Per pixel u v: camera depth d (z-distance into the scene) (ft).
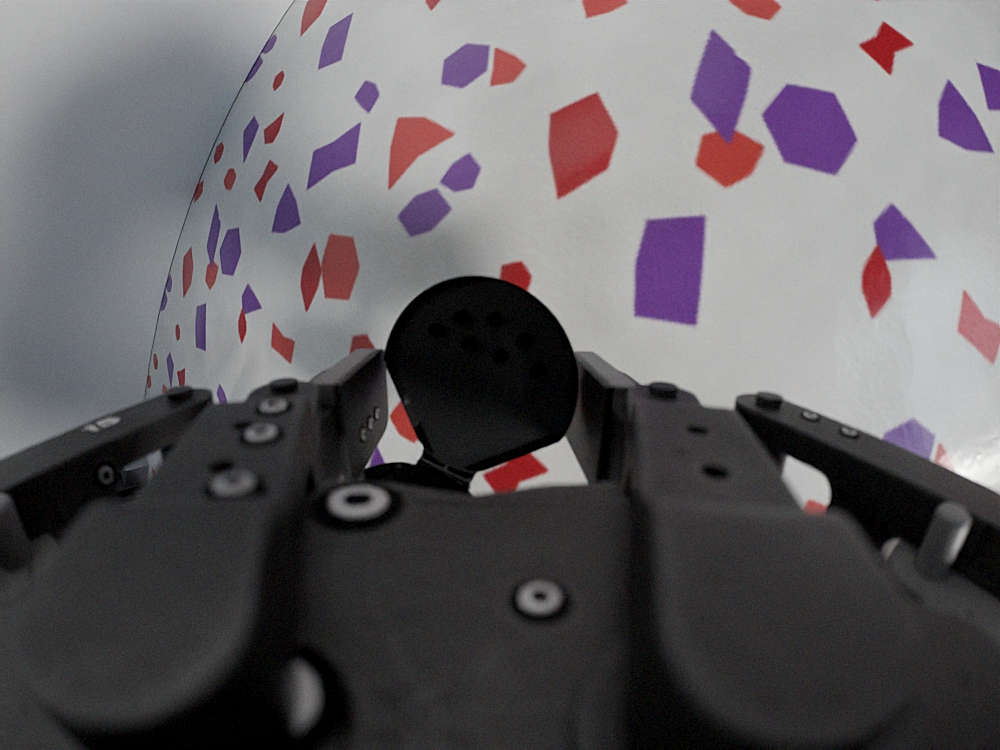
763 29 0.312
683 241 0.409
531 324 0.305
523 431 0.322
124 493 1.294
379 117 0.579
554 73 0.445
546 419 0.315
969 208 0.227
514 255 0.504
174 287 1.004
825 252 0.336
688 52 0.364
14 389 0.721
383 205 0.591
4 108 0.310
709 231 0.394
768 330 0.378
